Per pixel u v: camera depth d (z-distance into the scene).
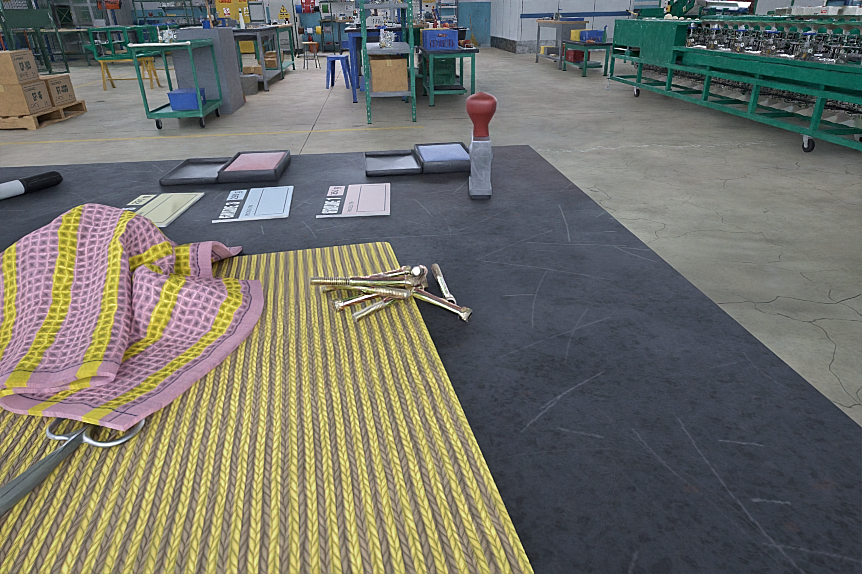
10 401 0.298
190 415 0.290
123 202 0.640
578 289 0.419
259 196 0.641
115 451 0.267
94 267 0.365
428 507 0.233
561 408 0.295
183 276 0.411
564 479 0.251
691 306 0.392
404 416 0.286
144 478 0.251
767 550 0.216
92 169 0.782
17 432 0.281
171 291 0.355
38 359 0.314
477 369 0.329
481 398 0.304
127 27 8.445
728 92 5.572
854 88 3.805
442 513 0.230
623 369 0.326
